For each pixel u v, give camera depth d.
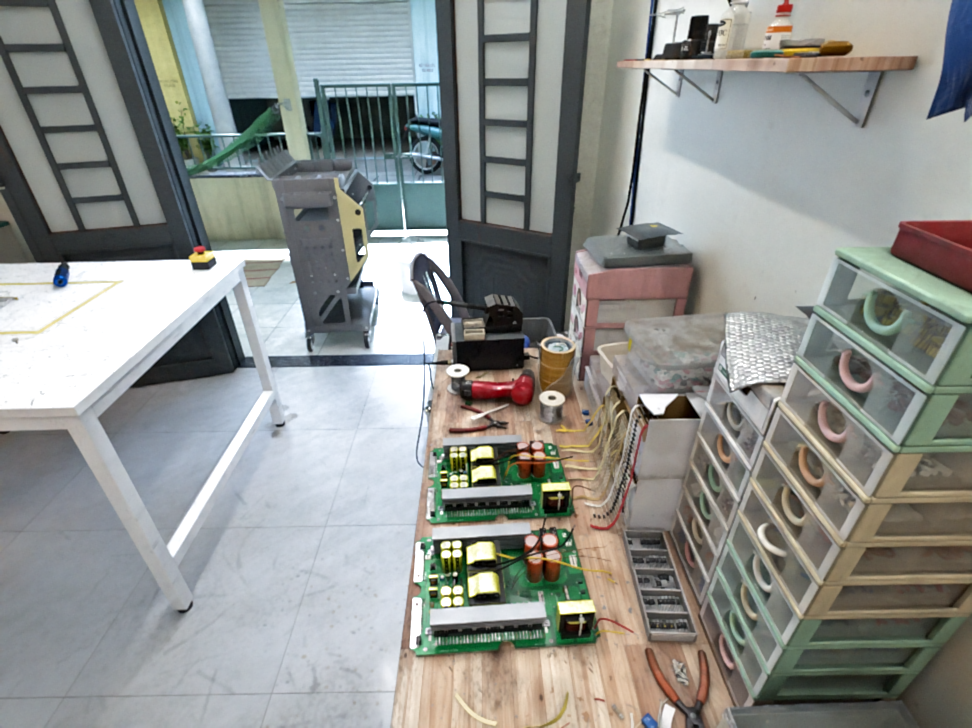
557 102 1.906
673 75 1.427
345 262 2.870
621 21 1.921
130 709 1.381
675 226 1.432
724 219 1.147
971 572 0.521
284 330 3.354
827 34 0.801
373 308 3.307
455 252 2.487
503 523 0.984
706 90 1.225
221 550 1.831
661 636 0.771
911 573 0.521
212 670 1.467
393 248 4.815
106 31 1.997
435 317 2.313
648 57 1.594
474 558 0.852
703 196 1.251
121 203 2.333
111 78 2.096
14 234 2.511
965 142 0.578
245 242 5.058
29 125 2.101
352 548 1.830
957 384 0.383
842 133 0.772
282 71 4.284
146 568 1.771
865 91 0.718
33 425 1.203
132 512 1.370
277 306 3.692
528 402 1.284
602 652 0.766
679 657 0.758
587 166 2.361
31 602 1.664
